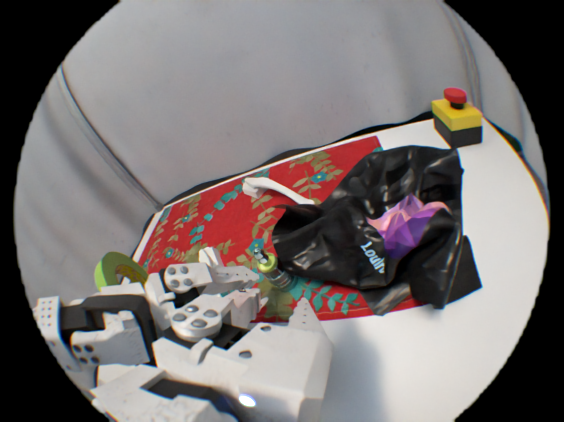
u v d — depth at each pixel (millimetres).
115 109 376
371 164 254
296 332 81
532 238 106
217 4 223
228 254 321
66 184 334
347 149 358
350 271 183
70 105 299
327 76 310
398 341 149
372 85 313
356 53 276
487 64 144
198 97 351
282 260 212
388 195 233
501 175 177
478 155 216
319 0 212
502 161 184
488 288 126
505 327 87
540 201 107
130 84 338
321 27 249
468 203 190
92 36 188
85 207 388
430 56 244
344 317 189
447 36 187
